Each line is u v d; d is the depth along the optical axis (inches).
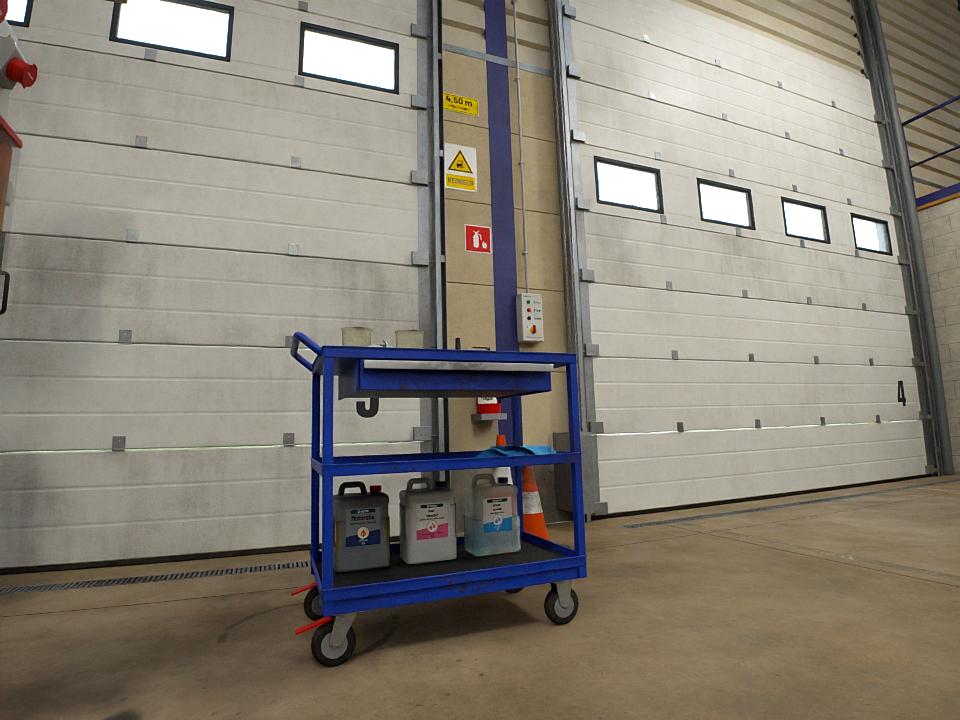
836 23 228.01
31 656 57.95
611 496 145.01
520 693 49.60
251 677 53.76
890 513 131.84
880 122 223.55
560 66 147.29
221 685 51.93
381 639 63.82
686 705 46.04
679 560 96.72
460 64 148.75
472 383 65.04
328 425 57.84
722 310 170.65
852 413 189.09
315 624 56.10
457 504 130.83
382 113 134.92
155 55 115.57
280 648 61.34
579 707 46.62
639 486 148.95
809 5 221.36
